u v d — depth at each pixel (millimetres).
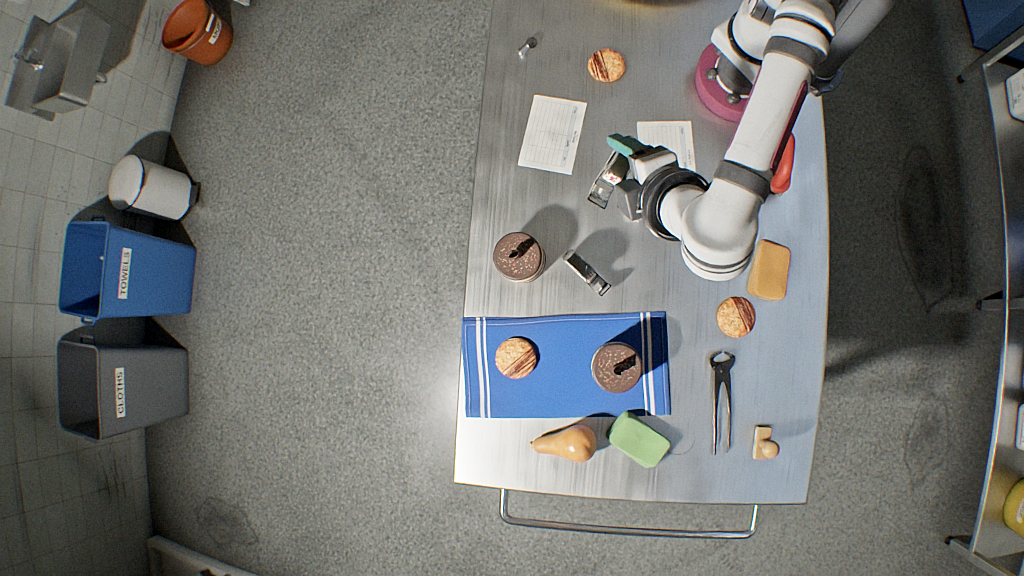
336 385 1908
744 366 867
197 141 2092
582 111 933
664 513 1705
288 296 1961
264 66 2057
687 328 886
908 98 1640
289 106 2018
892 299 1622
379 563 1846
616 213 916
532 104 948
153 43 1887
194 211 2067
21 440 1326
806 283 858
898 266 1624
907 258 1619
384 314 1894
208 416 1998
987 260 1556
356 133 1957
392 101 1942
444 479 1827
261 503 1937
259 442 1950
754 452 841
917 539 1536
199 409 2007
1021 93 1286
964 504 1509
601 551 1728
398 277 1894
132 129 1875
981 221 1567
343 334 1915
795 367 853
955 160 1597
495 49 968
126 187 1700
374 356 1891
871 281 1639
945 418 1555
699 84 874
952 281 1581
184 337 2038
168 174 1901
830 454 1626
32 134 1329
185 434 2016
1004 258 1382
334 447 1897
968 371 1548
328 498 1891
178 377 1949
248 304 1989
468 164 1879
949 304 1579
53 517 1429
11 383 1304
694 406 877
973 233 1572
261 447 1948
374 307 1901
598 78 925
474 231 951
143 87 1890
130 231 1625
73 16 1244
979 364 1541
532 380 918
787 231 868
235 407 1976
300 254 1963
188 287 2008
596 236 919
